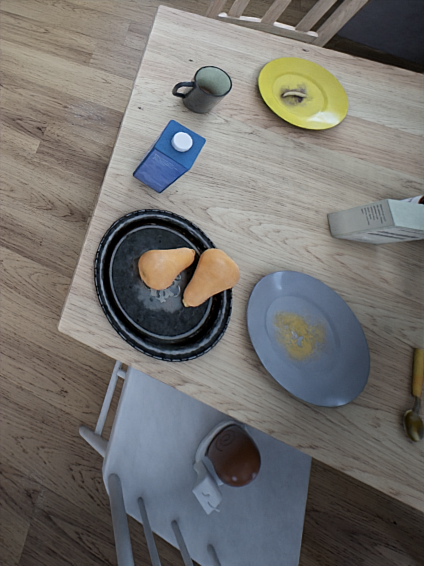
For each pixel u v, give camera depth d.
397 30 1.350
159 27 0.991
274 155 0.802
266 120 0.844
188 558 0.651
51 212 1.482
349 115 0.841
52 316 1.304
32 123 1.682
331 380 0.600
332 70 0.901
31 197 1.516
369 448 0.567
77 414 1.169
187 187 0.776
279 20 1.913
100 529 1.043
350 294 0.668
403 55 1.413
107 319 0.666
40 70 1.824
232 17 1.254
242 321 0.655
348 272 0.686
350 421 0.583
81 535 1.039
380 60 1.767
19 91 1.769
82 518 1.055
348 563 0.992
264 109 0.858
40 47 1.894
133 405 0.829
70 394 1.195
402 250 0.700
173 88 0.833
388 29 1.364
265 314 0.653
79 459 1.117
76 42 1.900
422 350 0.614
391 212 0.596
